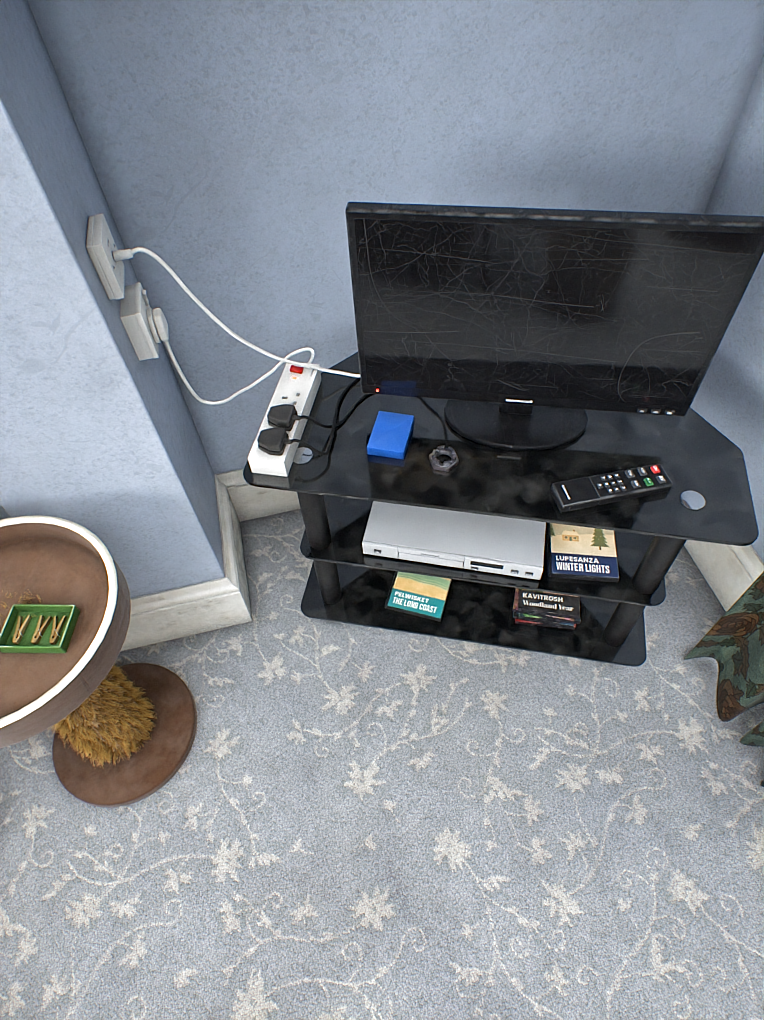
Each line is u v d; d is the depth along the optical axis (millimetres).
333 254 1249
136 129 1004
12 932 1228
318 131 1068
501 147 1162
